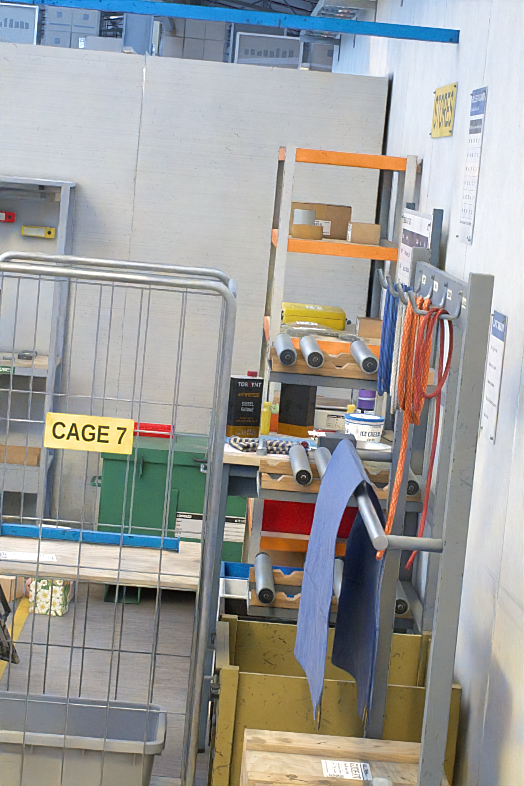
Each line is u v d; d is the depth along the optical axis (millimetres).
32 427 8430
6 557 4685
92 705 4593
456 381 5099
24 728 4590
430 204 6408
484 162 5176
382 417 6307
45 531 4924
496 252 4810
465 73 5767
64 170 8307
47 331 8358
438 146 6321
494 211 4908
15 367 8018
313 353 5213
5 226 8304
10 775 4723
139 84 8272
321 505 4329
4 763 4717
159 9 5975
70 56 8253
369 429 6243
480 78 5411
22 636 7217
